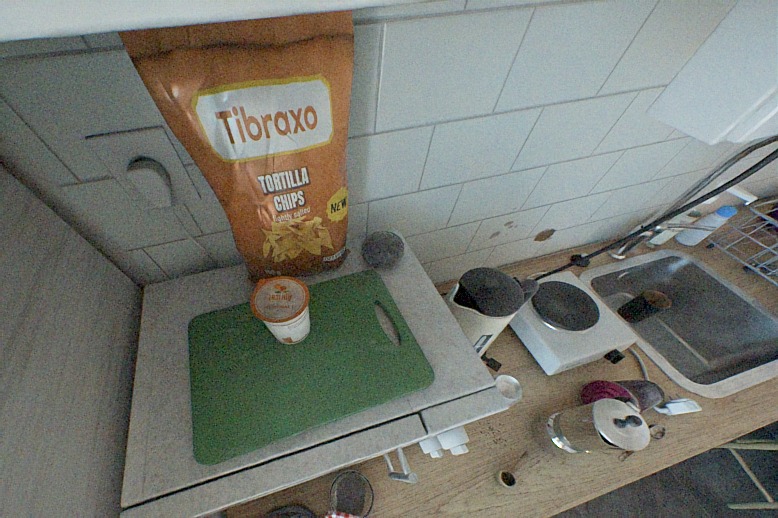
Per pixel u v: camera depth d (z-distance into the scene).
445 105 0.347
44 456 0.220
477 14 0.280
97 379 0.293
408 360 0.310
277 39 0.196
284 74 0.202
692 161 0.611
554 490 0.479
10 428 0.202
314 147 0.240
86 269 0.321
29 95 0.236
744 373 0.583
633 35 0.343
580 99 0.397
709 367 0.768
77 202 0.317
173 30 0.177
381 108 0.328
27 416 0.216
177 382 0.312
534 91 0.366
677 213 0.266
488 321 0.433
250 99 0.200
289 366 0.308
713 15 0.351
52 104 0.244
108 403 0.299
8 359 0.214
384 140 0.362
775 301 0.686
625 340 0.565
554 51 0.331
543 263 0.769
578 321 0.576
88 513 0.243
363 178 0.401
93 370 0.291
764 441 1.203
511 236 0.652
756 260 0.734
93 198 0.318
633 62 0.373
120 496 0.281
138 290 0.415
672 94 0.219
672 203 0.639
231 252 0.444
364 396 0.289
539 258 0.780
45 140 0.263
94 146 0.271
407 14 0.264
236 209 0.269
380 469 0.500
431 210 0.498
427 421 0.287
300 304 0.271
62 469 0.231
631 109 0.439
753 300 0.684
